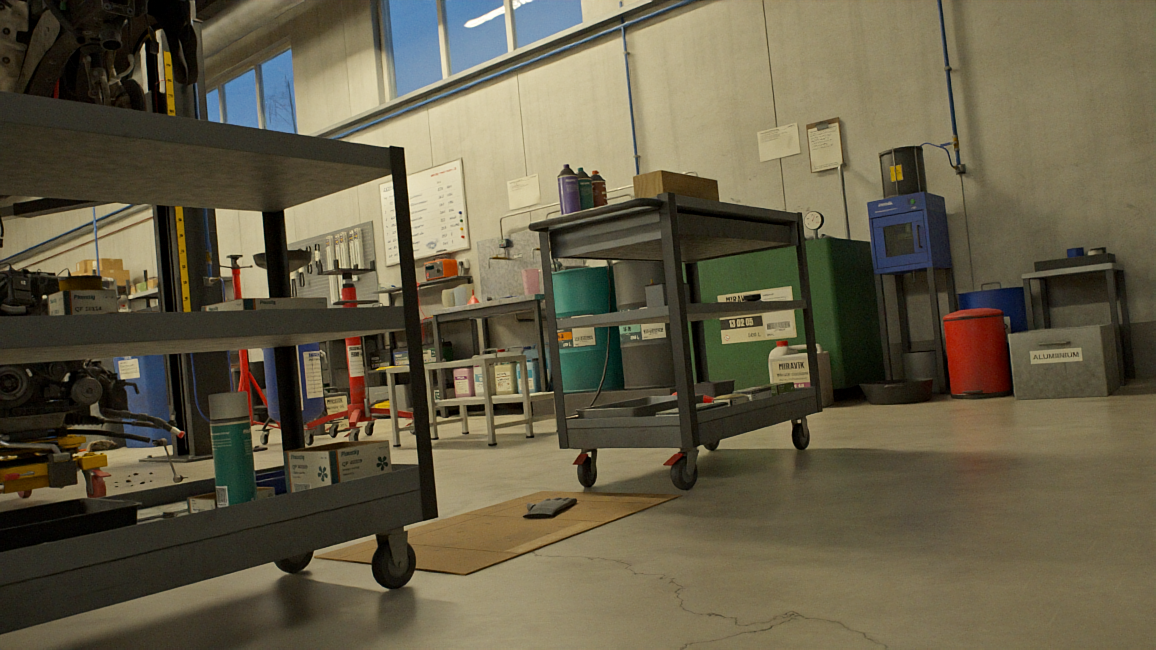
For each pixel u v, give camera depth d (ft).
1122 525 5.379
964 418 11.868
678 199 8.358
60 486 11.125
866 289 17.464
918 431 10.992
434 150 26.370
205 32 29.219
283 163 5.247
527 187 24.039
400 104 27.075
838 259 16.480
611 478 9.609
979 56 16.589
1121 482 6.651
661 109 21.202
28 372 11.178
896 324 17.838
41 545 3.897
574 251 9.126
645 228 8.550
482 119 25.039
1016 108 16.222
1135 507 5.805
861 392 17.626
